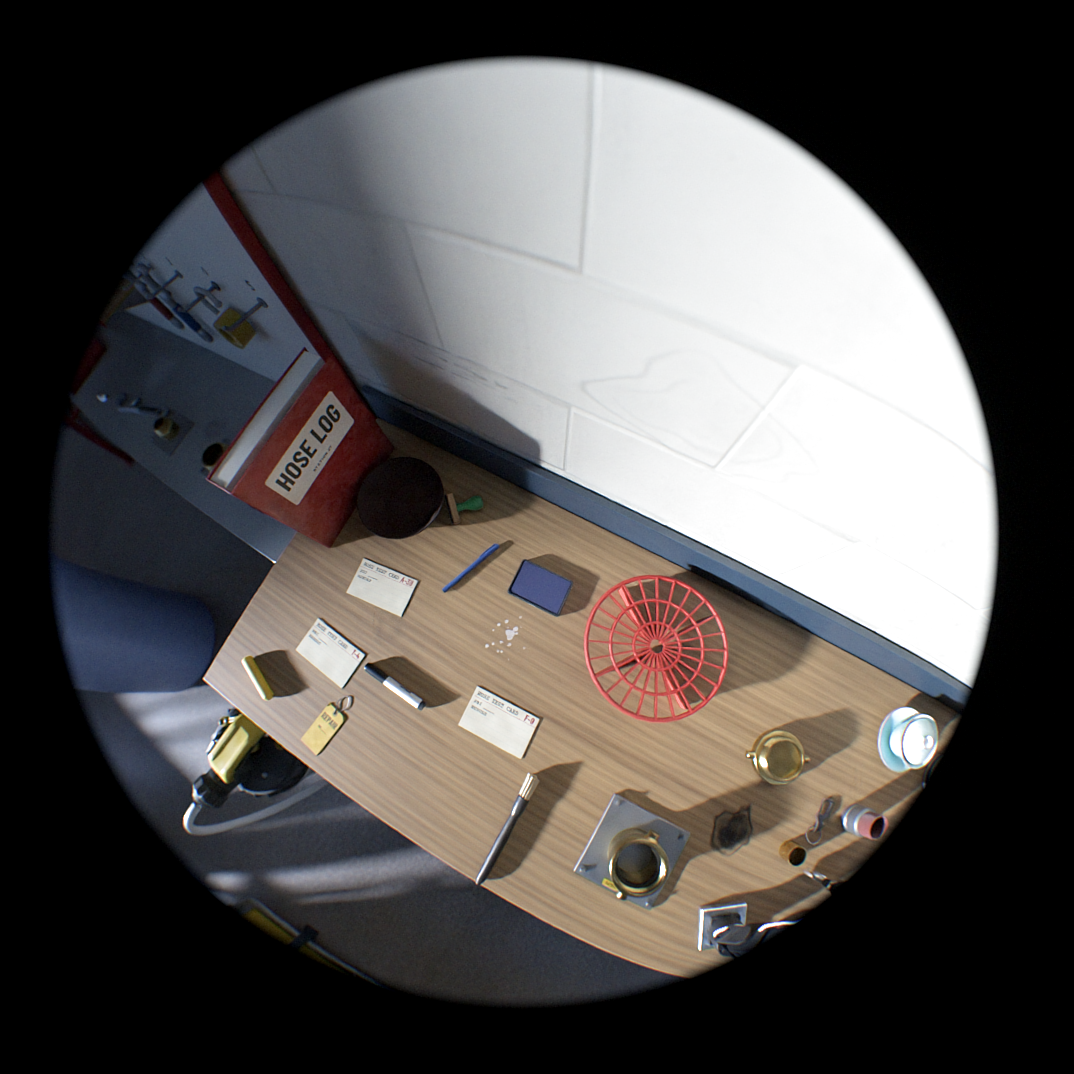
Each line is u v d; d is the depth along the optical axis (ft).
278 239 1.698
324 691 2.499
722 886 2.036
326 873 4.627
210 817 4.862
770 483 1.544
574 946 4.242
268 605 2.686
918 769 2.103
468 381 2.059
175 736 5.216
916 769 2.106
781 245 0.798
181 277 2.426
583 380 1.595
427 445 2.975
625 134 0.752
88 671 3.647
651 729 2.331
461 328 1.689
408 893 4.530
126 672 4.198
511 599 2.606
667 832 2.133
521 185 0.983
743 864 2.064
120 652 4.051
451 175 1.044
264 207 1.516
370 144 1.043
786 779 2.087
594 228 1.002
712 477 1.719
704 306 1.045
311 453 2.232
